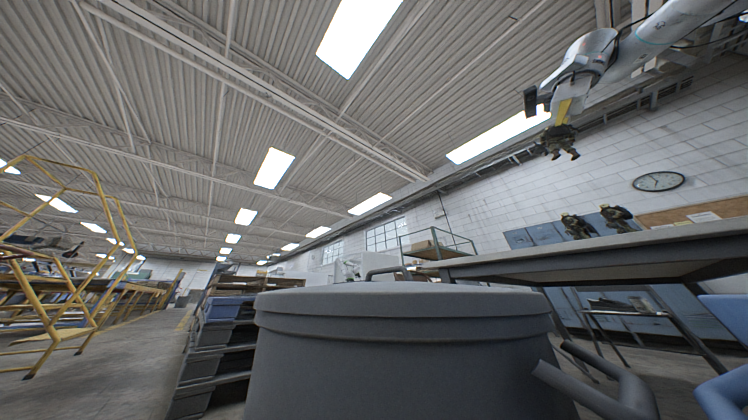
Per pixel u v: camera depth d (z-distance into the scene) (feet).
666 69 7.869
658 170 7.729
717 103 7.233
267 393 0.603
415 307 0.531
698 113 7.483
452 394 0.469
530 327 0.587
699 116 7.440
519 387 0.505
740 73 7.086
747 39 6.239
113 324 10.345
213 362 2.755
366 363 0.515
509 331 0.546
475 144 10.987
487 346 0.537
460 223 13.617
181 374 2.533
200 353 2.710
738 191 6.311
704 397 0.462
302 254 36.942
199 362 2.675
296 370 0.573
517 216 11.013
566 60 1.786
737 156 6.544
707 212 6.568
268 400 0.589
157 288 16.979
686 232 1.136
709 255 1.132
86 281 4.480
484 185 13.261
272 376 0.618
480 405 0.464
